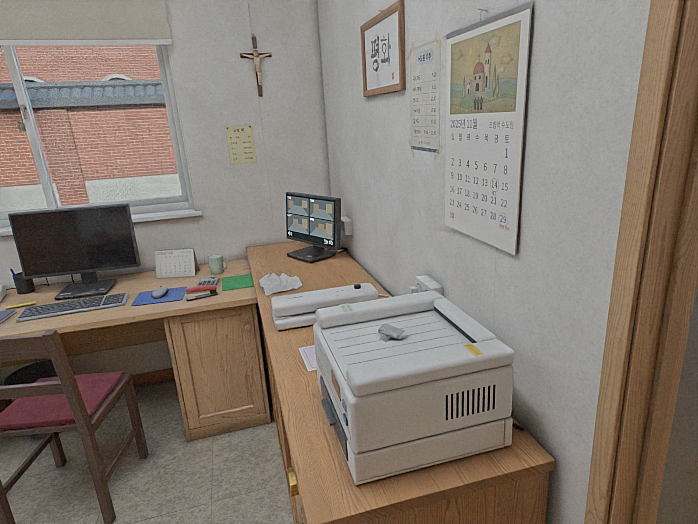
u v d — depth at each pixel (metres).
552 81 0.857
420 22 1.344
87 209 2.306
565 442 0.964
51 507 1.985
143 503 1.967
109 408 1.922
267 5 2.453
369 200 2.063
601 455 0.848
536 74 0.897
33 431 1.768
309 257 2.414
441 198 1.362
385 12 1.542
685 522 1.389
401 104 1.560
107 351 2.748
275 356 1.468
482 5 1.039
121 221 2.350
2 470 2.224
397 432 0.922
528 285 1.010
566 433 0.957
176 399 2.688
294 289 2.036
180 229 2.659
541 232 0.943
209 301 2.151
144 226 2.603
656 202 0.683
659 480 0.869
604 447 0.838
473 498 0.966
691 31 0.615
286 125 2.649
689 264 0.718
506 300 1.101
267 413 2.393
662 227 0.698
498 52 0.985
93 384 2.005
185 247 2.695
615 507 0.858
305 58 2.575
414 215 1.580
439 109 1.299
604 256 0.793
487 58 1.026
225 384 2.295
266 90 2.569
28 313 2.090
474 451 0.992
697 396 1.244
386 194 1.830
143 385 2.857
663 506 1.340
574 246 0.858
